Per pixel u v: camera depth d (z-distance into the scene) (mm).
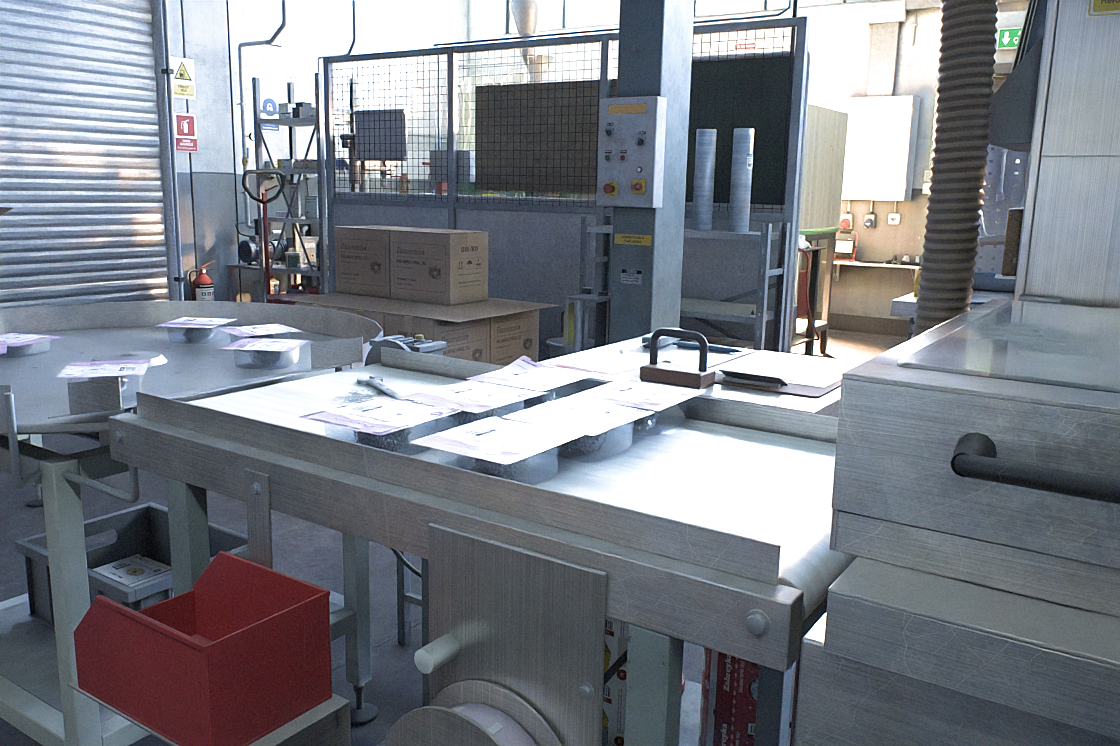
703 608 740
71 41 6267
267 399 1292
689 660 2305
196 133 7160
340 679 2182
